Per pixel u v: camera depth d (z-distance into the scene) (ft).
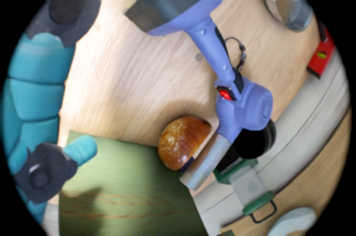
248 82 0.662
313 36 0.813
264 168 1.308
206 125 0.774
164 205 0.671
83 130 0.764
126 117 0.807
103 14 0.463
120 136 0.873
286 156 1.161
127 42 0.575
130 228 0.491
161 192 0.731
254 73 0.884
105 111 0.743
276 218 0.937
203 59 0.732
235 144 1.051
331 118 0.855
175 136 0.722
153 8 0.312
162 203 0.676
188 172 0.762
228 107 0.713
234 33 0.679
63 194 0.444
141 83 0.716
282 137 1.255
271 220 0.964
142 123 0.865
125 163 0.770
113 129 0.827
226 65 0.560
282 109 1.269
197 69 0.758
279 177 1.145
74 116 0.694
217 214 1.509
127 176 0.710
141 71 0.678
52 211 2.222
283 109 1.276
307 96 1.115
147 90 0.749
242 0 0.562
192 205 0.744
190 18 0.344
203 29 0.459
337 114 0.803
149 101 0.791
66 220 0.365
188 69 0.744
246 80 0.729
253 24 0.664
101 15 0.462
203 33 0.467
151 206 0.633
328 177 0.700
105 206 0.518
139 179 0.733
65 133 0.732
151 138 0.958
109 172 0.671
